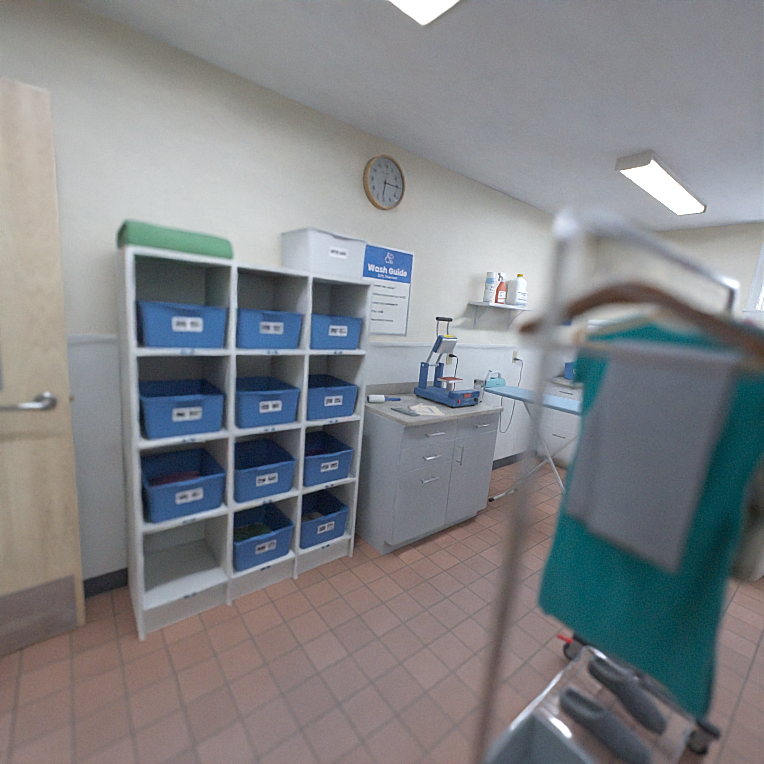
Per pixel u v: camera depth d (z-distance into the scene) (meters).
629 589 1.074
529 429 0.586
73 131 1.475
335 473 2.106
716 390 0.813
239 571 1.862
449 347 2.665
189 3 1.366
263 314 1.677
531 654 1.714
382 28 1.406
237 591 1.887
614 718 1.248
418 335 2.819
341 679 1.522
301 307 1.836
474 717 1.421
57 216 1.350
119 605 1.785
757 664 1.766
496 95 1.761
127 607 1.778
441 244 2.783
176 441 1.549
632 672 1.507
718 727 1.322
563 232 0.535
